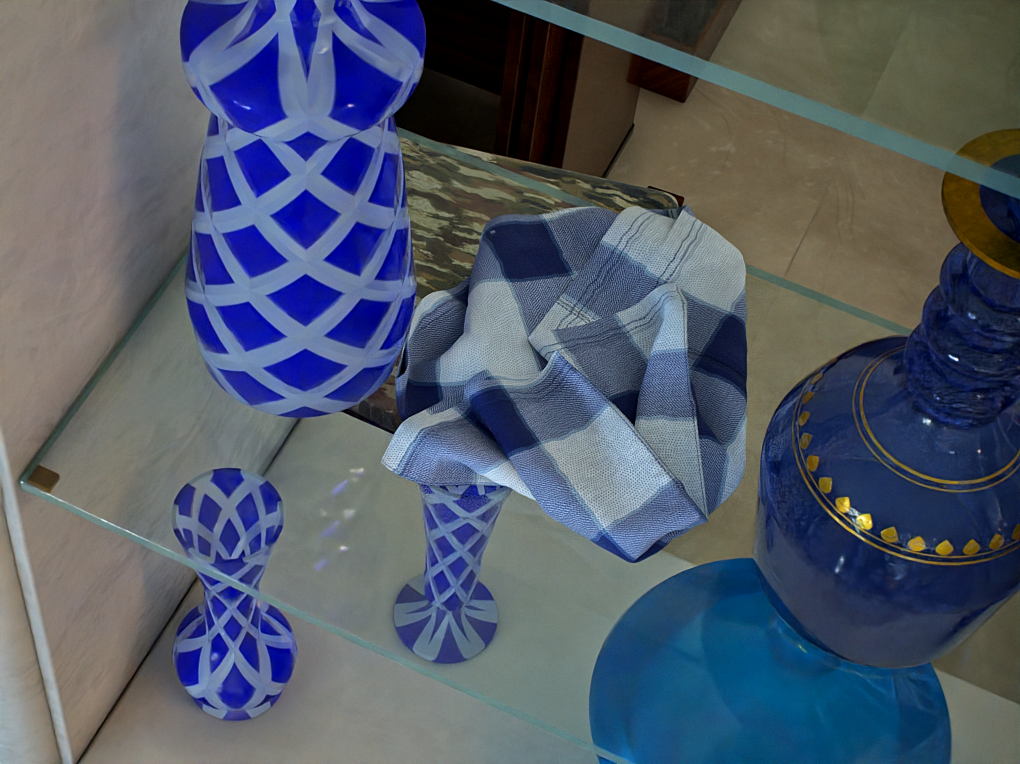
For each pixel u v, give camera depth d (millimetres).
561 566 1550
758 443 2555
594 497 1103
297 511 1570
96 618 1351
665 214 1290
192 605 1517
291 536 1556
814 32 3002
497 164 2200
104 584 1338
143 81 1064
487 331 1164
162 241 1184
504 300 1185
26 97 944
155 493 1361
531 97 2320
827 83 2939
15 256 1004
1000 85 2953
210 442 1431
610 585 1542
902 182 2830
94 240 1089
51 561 1227
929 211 2799
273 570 1538
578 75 2356
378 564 1545
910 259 2746
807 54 2973
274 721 1463
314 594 1527
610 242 1215
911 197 2813
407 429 1134
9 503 1139
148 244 1166
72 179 1030
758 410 2585
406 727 1464
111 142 1057
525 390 1160
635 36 2593
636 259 1210
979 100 2932
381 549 1553
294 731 1459
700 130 2873
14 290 1019
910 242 2764
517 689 1486
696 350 1182
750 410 2585
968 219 843
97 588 1328
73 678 1357
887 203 2805
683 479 1114
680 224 1230
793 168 2837
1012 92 2945
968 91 2942
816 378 1021
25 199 988
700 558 2450
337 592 1529
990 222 842
